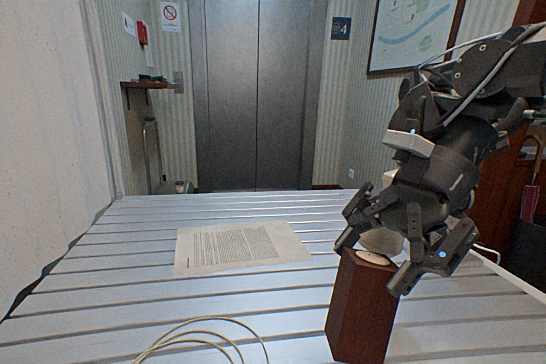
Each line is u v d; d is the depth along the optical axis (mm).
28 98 540
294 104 2897
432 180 316
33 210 563
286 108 2897
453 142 333
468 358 420
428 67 670
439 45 1709
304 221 821
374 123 2415
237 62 2695
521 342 453
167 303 499
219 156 2941
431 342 441
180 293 523
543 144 1454
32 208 560
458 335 457
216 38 2608
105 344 422
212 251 658
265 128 2926
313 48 2681
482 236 1589
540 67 275
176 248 667
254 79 2764
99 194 855
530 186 1488
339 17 2643
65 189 663
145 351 404
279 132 2962
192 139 2773
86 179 758
